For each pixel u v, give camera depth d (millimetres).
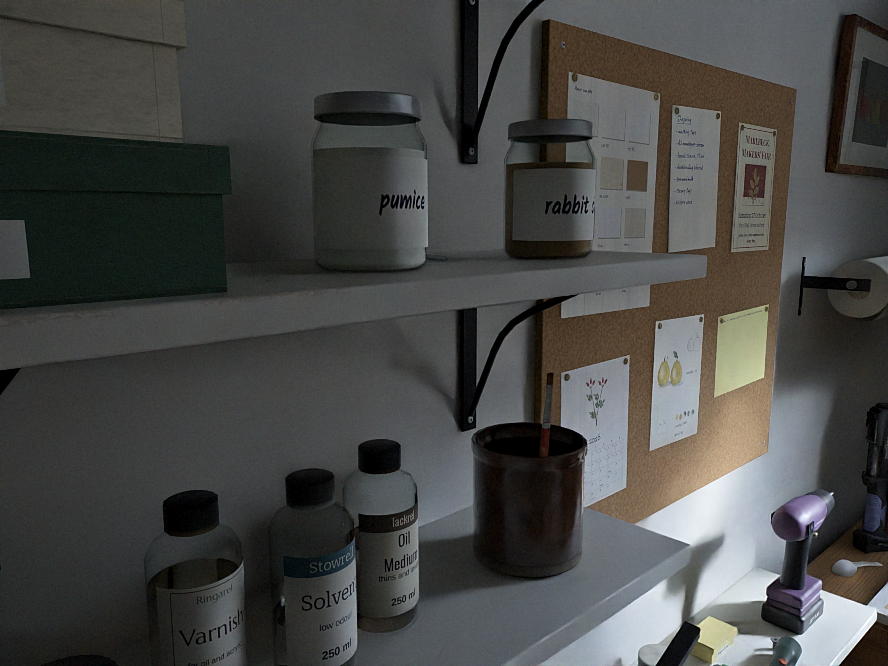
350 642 527
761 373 1358
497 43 788
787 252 1409
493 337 842
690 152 1077
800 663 1172
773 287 1351
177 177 351
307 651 508
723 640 1178
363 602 580
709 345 1200
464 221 786
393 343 736
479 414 842
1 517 507
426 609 626
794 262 1439
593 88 895
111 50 333
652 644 1143
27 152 307
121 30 331
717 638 1182
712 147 1122
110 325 319
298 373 661
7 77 306
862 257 1717
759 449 1398
